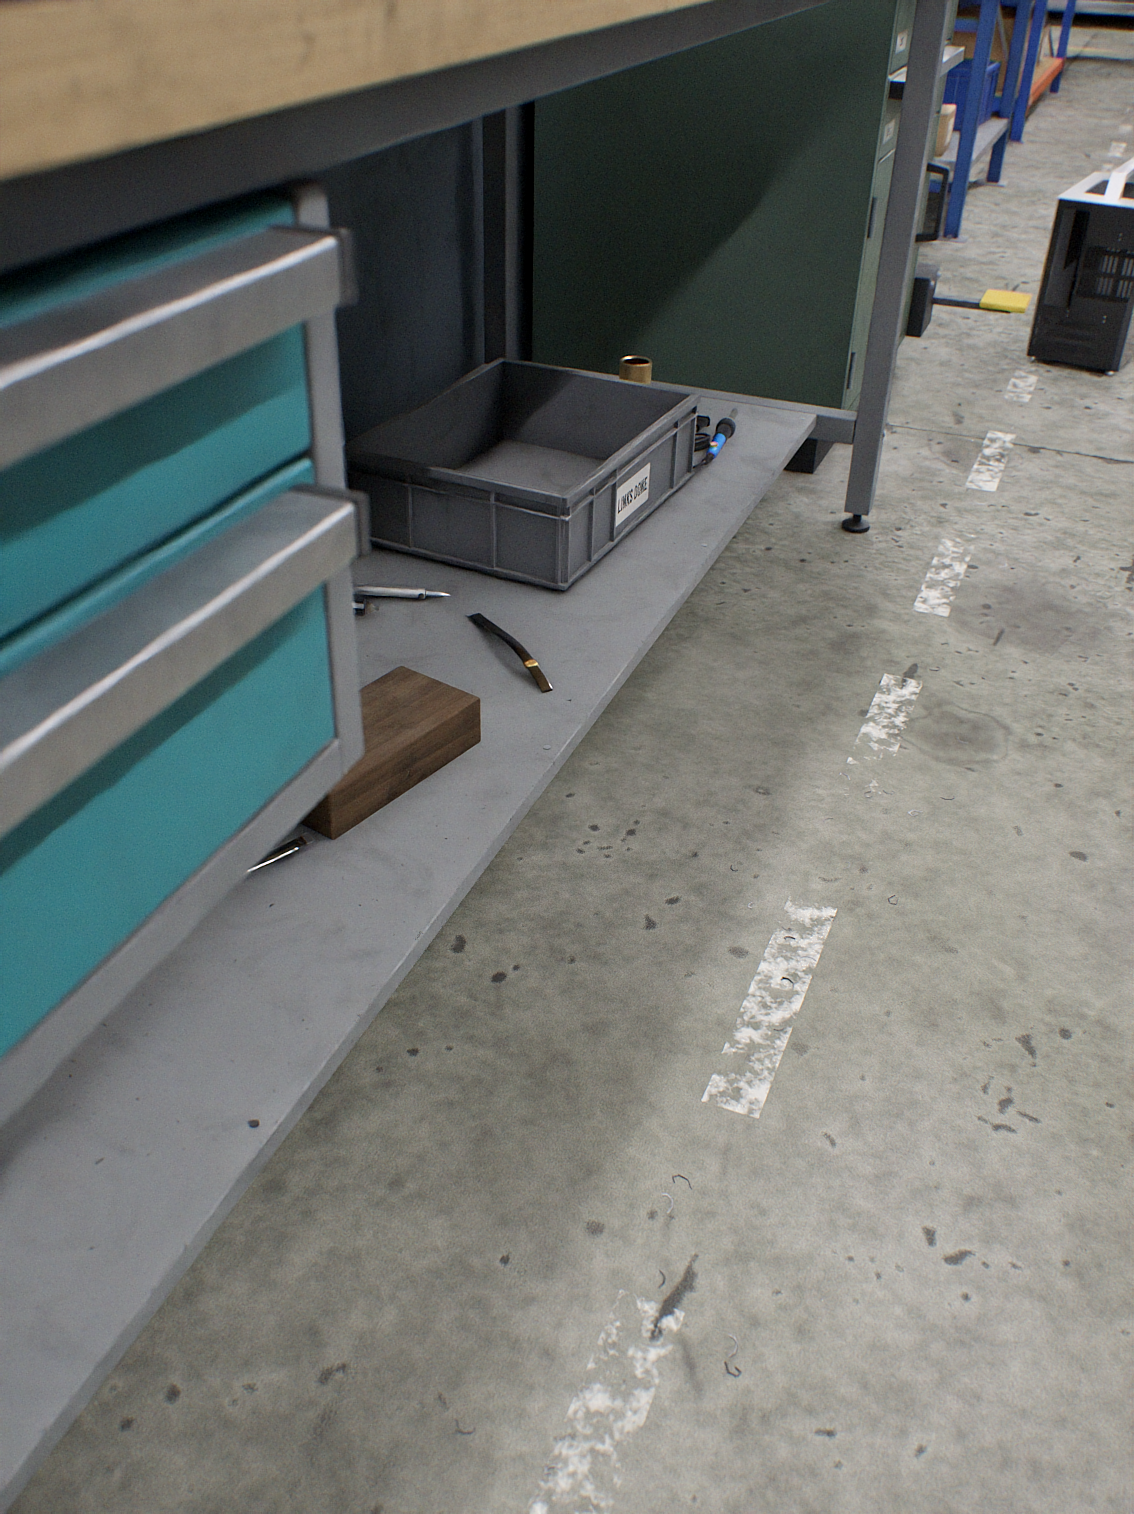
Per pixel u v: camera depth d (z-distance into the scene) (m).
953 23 2.474
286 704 0.586
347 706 0.639
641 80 2.149
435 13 0.504
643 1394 0.950
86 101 0.352
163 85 0.377
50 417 0.373
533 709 1.361
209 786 0.544
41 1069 0.484
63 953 0.481
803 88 2.067
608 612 1.538
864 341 2.354
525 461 1.890
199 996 1.011
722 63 2.092
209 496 0.500
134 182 0.434
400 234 1.982
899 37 2.037
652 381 2.215
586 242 2.311
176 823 0.528
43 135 0.341
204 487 0.496
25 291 0.396
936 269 2.792
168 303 0.412
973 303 2.780
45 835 0.457
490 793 1.238
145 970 0.531
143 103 0.372
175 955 1.048
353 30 0.457
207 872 0.557
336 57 0.451
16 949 0.457
